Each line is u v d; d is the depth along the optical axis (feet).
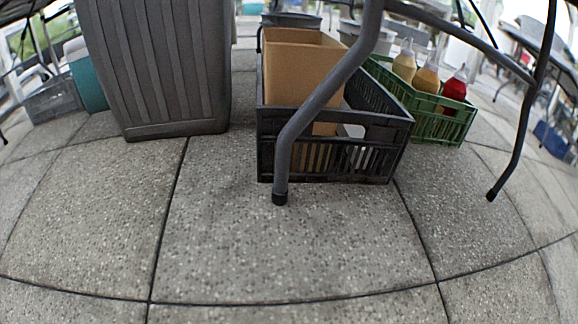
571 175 2.259
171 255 1.263
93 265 1.202
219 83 1.615
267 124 1.287
